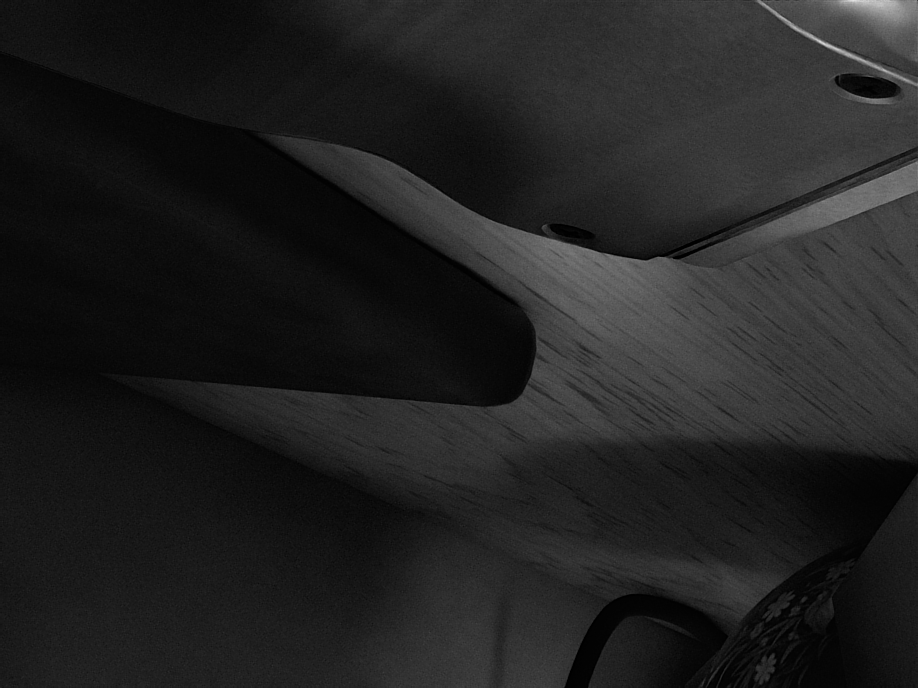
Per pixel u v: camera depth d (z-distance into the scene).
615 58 0.134
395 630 0.554
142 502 0.470
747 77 0.128
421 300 0.292
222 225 0.258
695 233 0.160
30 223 0.266
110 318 0.311
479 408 0.401
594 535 0.521
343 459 0.489
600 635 0.577
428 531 0.565
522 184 0.158
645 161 0.147
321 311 0.281
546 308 0.319
